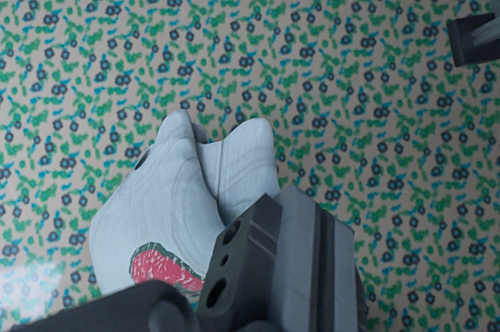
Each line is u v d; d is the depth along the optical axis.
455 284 0.485
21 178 0.481
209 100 0.498
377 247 0.487
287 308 0.059
